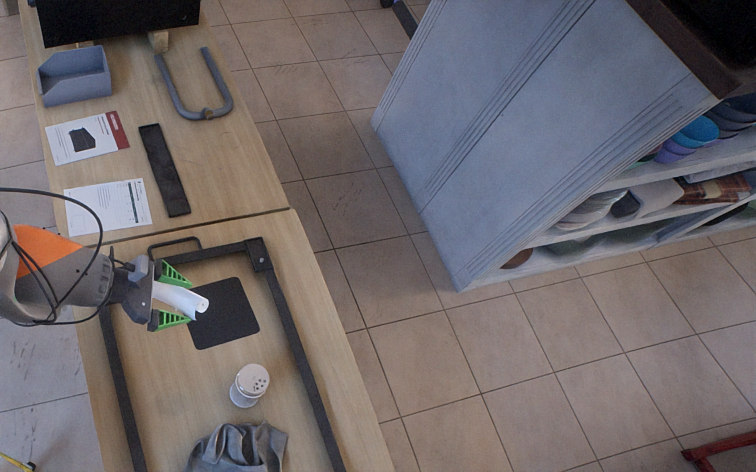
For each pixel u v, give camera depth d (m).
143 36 1.509
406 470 1.891
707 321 2.136
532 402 1.990
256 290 1.172
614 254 2.216
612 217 1.841
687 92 1.165
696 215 2.075
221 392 1.086
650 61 1.223
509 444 1.927
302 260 1.202
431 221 2.232
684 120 1.214
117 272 0.888
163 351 1.117
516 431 1.946
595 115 1.374
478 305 2.148
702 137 1.427
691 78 1.154
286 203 1.285
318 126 2.496
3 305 0.750
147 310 0.900
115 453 1.037
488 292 2.172
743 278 2.220
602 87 1.340
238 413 1.070
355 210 2.312
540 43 1.482
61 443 1.918
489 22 1.644
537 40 1.490
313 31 2.768
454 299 2.156
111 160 1.327
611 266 2.235
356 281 2.179
